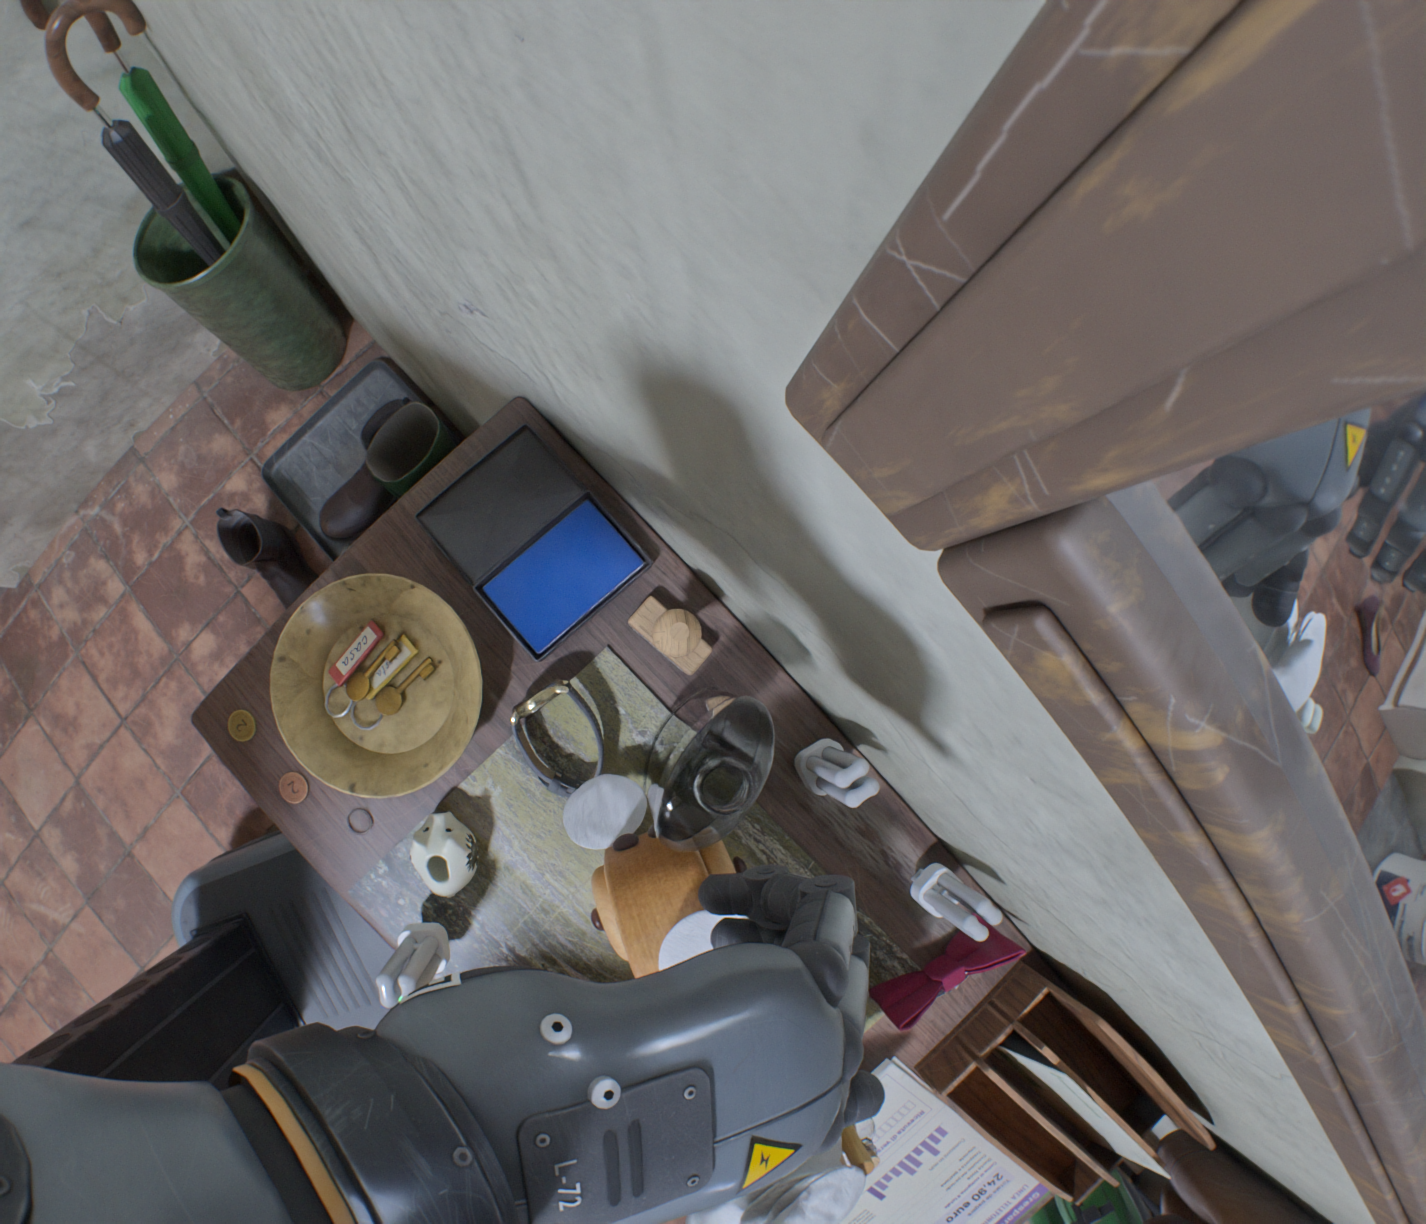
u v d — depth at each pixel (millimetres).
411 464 1080
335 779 445
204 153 815
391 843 483
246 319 944
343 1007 991
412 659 483
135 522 1213
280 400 1250
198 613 1224
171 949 1194
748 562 373
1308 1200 331
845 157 105
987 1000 516
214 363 1237
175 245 865
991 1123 513
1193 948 236
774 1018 133
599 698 497
